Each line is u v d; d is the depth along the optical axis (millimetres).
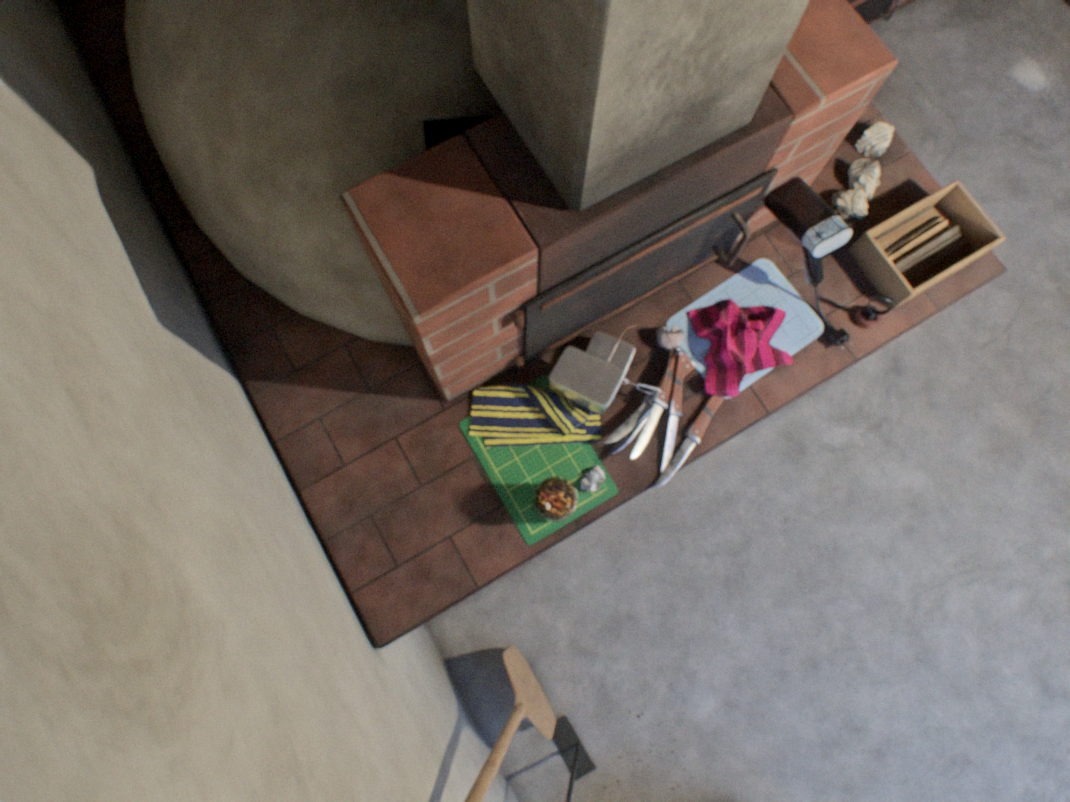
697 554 2210
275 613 982
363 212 1062
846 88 1134
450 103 1142
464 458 1473
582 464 1471
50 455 643
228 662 763
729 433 1493
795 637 2149
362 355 1528
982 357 2389
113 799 481
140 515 752
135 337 1039
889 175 1659
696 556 2208
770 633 2151
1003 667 2131
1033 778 2051
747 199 1310
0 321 684
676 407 1480
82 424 736
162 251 1486
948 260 1587
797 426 2319
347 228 1249
